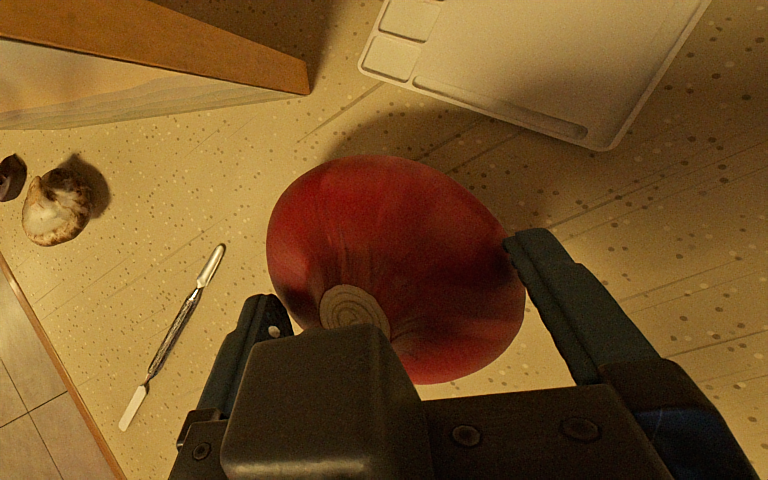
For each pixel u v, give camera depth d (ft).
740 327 0.464
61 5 0.272
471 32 0.550
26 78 0.350
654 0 0.464
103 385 0.984
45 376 4.856
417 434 0.235
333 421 0.221
